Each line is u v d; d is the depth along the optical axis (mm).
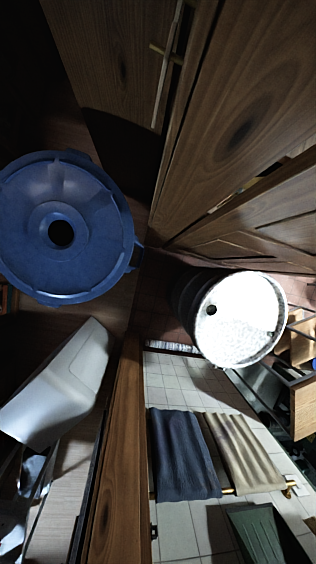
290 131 154
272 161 199
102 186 624
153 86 501
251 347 904
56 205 603
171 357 1606
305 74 106
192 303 853
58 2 326
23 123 1133
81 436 1862
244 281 812
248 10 83
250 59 107
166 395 1095
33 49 951
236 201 364
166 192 362
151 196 1438
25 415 756
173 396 1101
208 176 267
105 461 540
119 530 385
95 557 330
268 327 892
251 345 901
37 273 655
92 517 400
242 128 166
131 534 383
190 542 460
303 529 525
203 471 617
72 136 1256
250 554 405
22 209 600
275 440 910
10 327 1493
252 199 308
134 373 1048
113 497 451
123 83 510
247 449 744
